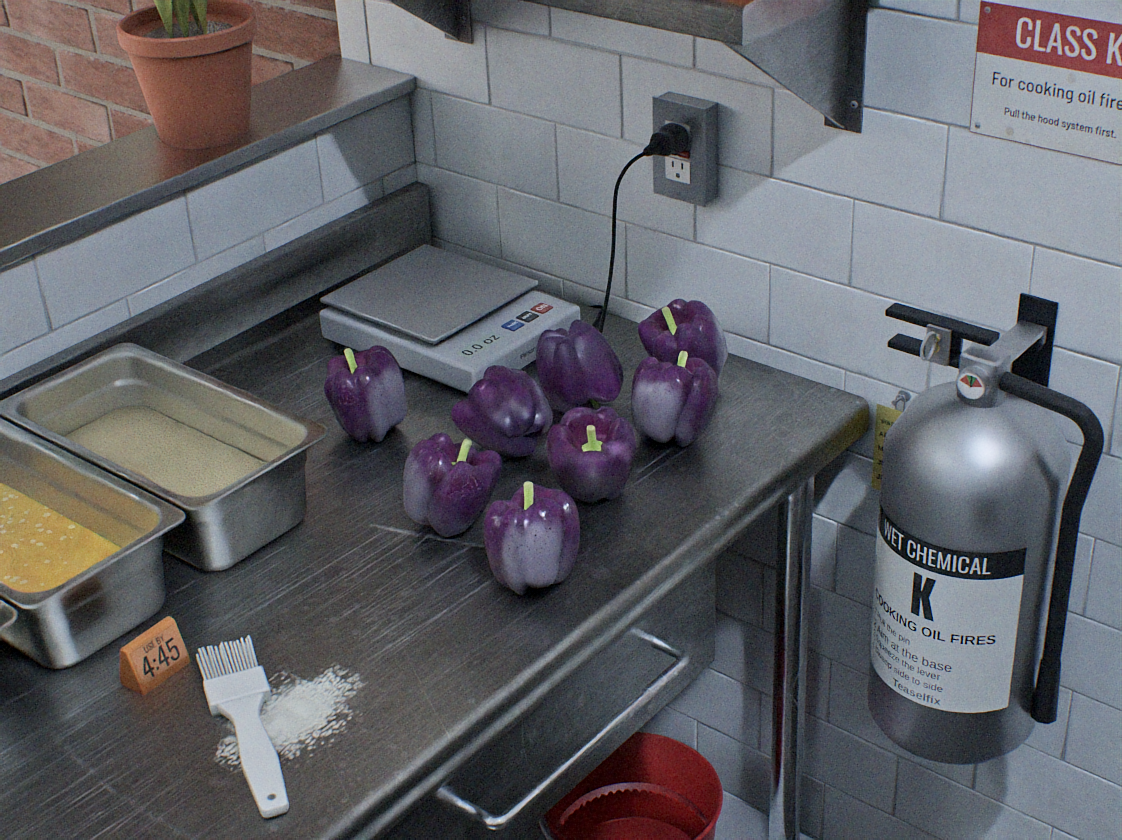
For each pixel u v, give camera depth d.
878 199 1.721
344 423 1.759
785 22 1.447
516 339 1.880
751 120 1.782
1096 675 1.804
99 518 1.578
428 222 2.153
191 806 1.321
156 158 1.882
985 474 1.561
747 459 1.721
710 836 1.989
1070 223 1.592
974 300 1.698
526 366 1.912
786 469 1.711
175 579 1.585
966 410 1.591
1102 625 1.771
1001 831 1.996
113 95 2.535
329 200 2.054
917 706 1.714
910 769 2.051
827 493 1.943
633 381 1.736
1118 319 1.603
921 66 1.622
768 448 1.738
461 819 1.448
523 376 1.731
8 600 1.400
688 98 1.815
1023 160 1.595
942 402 1.613
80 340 1.820
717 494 1.668
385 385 1.745
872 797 2.117
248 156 1.909
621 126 1.905
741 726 2.222
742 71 1.762
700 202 1.839
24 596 1.402
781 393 1.833
